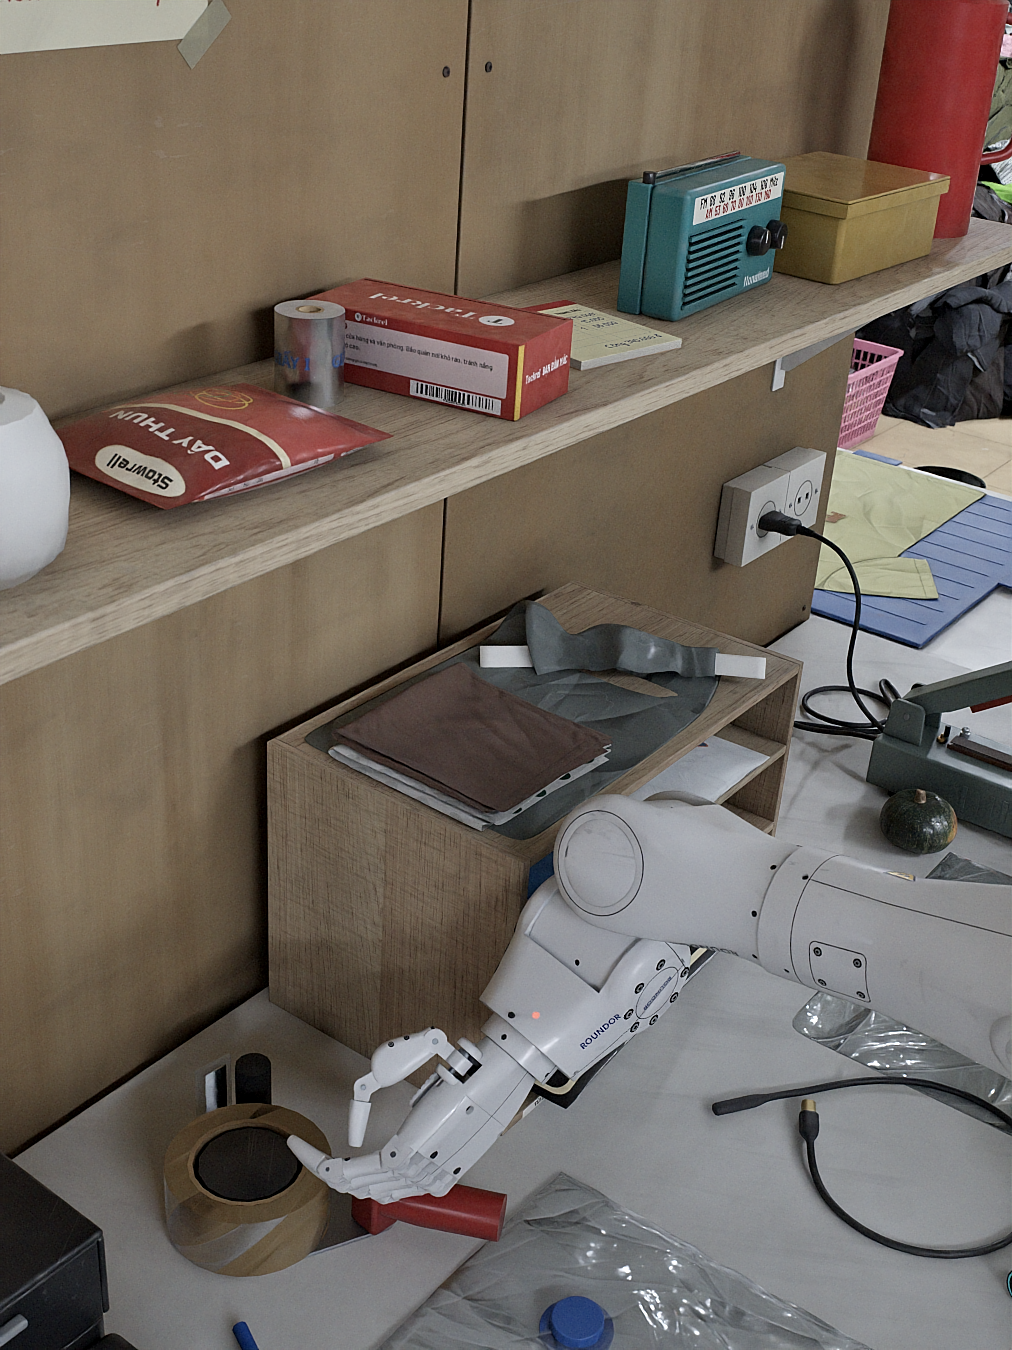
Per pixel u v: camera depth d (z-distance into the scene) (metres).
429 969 1.184
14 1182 0.932
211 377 1.070
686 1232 1.129
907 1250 1.120
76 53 0.910
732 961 1.404
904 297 1.409
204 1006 1.298
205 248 1.037
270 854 1.251
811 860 0.953
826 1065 1.292
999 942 0.858
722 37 1.452
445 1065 1.211
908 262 1.491
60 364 0.973
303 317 1.003
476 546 1.399
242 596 1.175
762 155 1.581
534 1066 1.028
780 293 1.359
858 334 5.314
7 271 0.921
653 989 1.034
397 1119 1.209
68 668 1.059
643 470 1.593
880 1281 1.099
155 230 0.999
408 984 1.204
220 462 0.875
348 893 1.210
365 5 1.080
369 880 1.191
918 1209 1.160
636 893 0.993
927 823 1.542
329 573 1.248
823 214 1.371
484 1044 1.031
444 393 1.043
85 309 0.975
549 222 1.331
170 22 0.955
